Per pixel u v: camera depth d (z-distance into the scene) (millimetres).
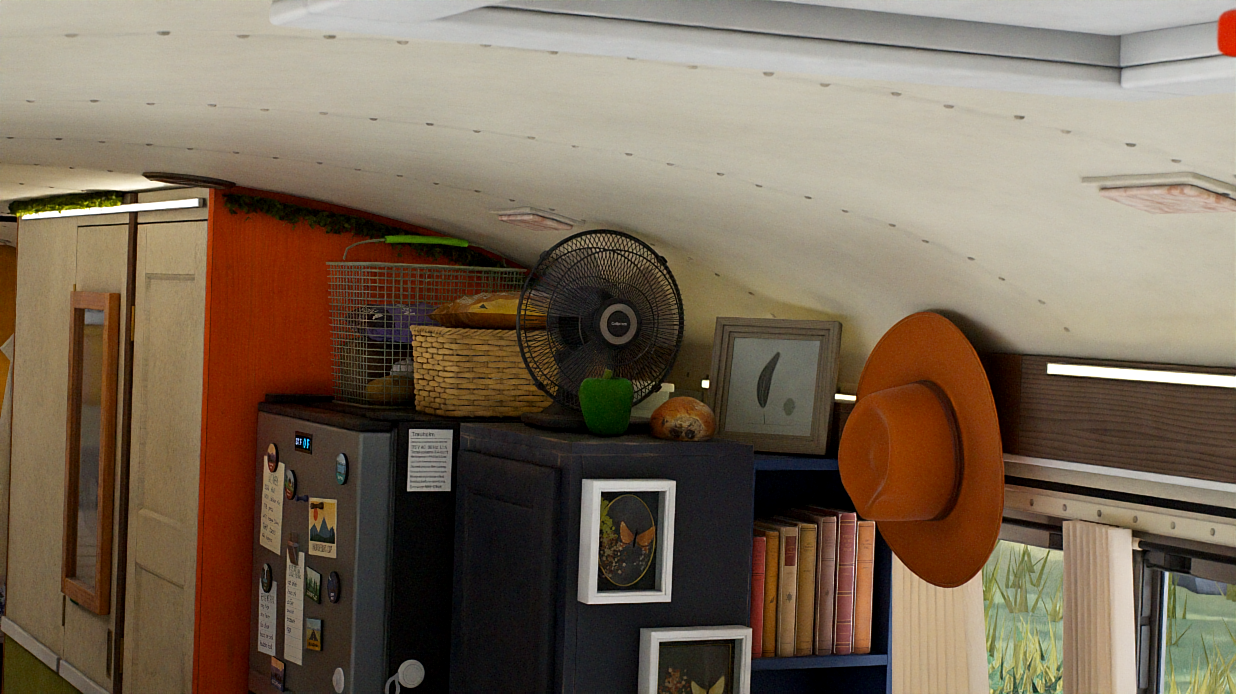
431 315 3835
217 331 4052
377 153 3080
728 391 3504
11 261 8038
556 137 2611
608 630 3240
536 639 3248
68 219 5121
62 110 2589
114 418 4663
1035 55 1571
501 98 2241
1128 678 2906
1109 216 2452
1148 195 2206
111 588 4669
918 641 3334
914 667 3336
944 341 3178
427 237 4023
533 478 3271
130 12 1499
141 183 4300
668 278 3513
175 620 4276
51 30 1604
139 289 4551
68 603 5025
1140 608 2985
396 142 2884
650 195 3101
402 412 3819
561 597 3222
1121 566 2902
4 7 1414
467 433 3557
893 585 3365
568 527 3207
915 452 3122
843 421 3447
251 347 4081
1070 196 2397
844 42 1505
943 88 1879
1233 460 2746
